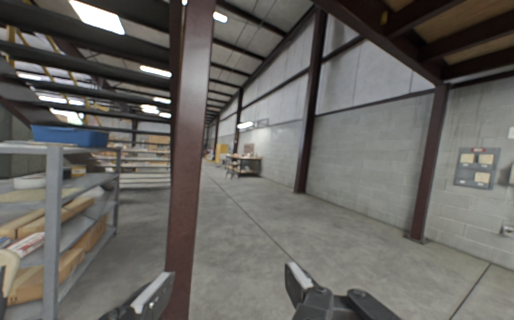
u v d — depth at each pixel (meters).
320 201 3.336
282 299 1.055
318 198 3.556
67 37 1.139
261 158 6.055
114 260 1.306
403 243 1.863
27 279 0.892
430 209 2.005
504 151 1.579
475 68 1.690
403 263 1.502
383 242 1.857
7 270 0.427
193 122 0.629
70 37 1.146
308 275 0.111
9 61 1.215
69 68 1.321
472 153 1.745
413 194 2.158
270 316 0.941
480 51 1.612
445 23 1.314
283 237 1.827
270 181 5.227
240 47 5.880
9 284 0.428
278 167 5.071
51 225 0.787
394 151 2.381
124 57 6.536
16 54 1.164
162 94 10.274
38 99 1.452
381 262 1.496
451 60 1.782
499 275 1.421
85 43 1.183
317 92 3.813
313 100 3.839
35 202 0.774
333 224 2.258
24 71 7.861
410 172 2.202
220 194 3.380
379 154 2.555
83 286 1.057
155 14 1.076
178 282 0.667
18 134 3.583
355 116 2.951
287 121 4.807
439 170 1.960
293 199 3.356
